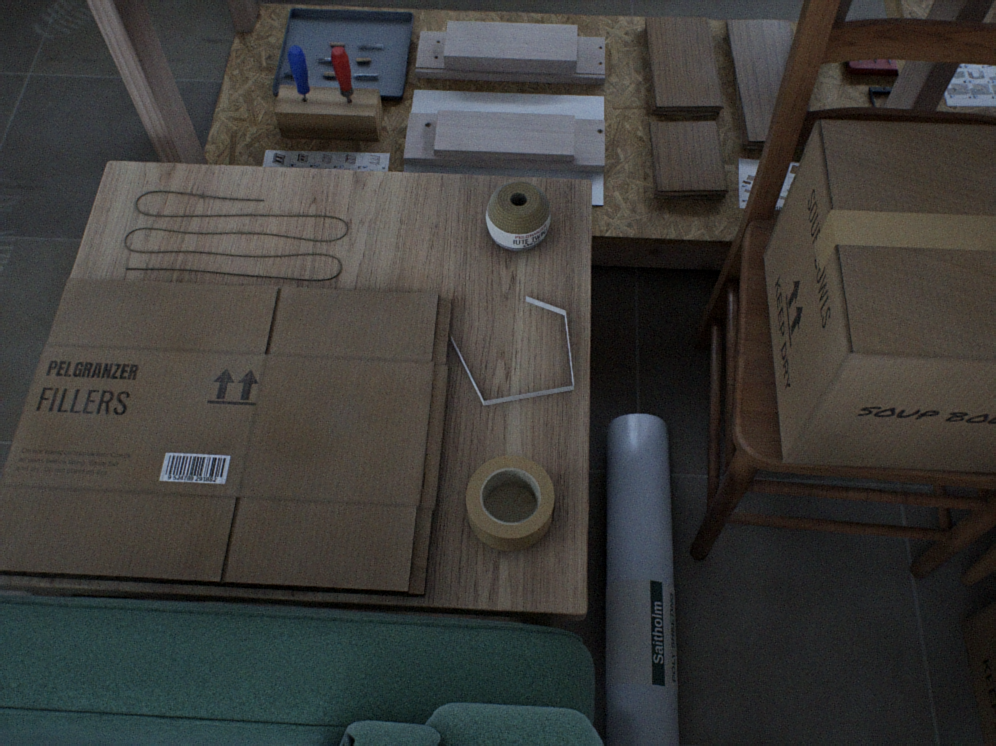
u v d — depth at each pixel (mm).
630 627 1496
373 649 987
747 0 2316
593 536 1673
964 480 1237
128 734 986
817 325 1117
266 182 1500
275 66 1982
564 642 1000
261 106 1929
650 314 1890
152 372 1312
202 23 2286
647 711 1432
